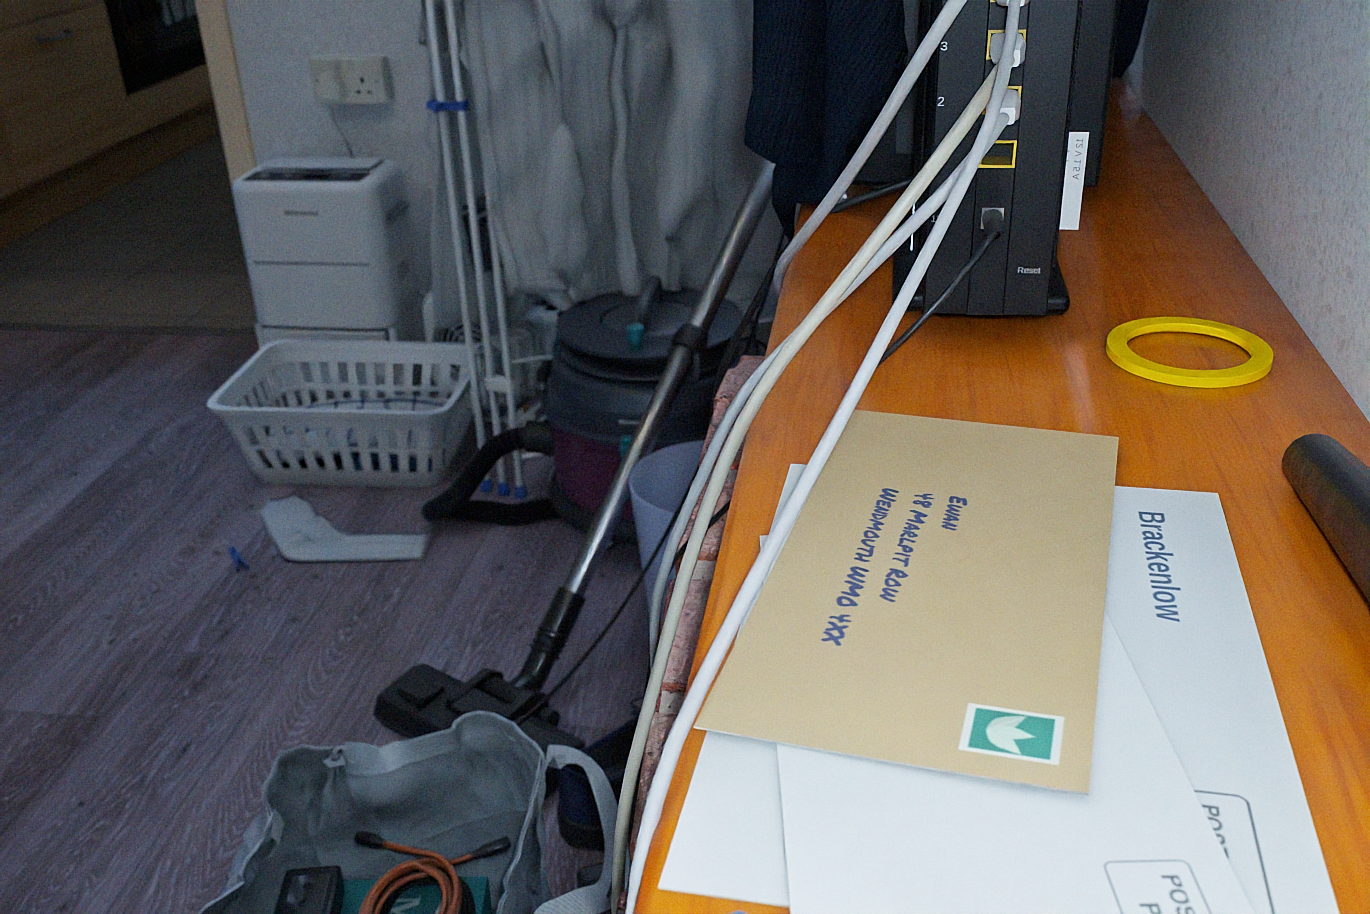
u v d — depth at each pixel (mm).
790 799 348
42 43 3632
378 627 1900
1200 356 605
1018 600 425
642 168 2020
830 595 433
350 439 2244
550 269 2018
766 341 2612
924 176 509
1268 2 714
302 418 2202
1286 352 605
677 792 356
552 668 1797
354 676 1796
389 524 2166
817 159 848
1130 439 533
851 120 788
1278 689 386
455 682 1699
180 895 1448
